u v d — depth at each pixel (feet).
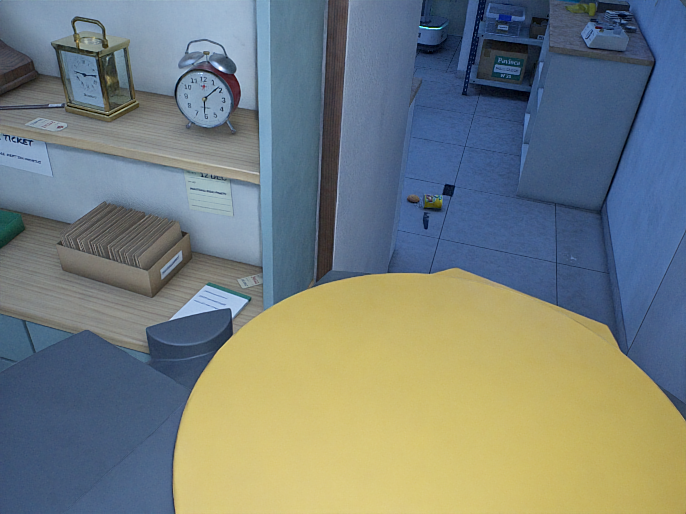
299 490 1.642
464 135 13.769
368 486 1.665
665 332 6.225
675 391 5.634
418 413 1.886
